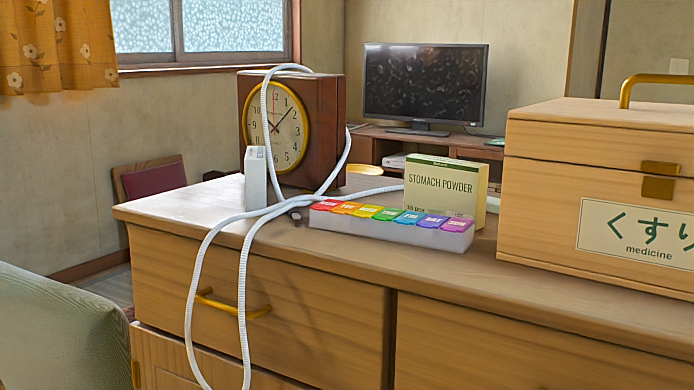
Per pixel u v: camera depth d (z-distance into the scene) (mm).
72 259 2334
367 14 3640
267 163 878
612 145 513
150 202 790
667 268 507
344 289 605
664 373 457
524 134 555
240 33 3054
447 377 561
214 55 2904
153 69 2554
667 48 3647
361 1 3643
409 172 725
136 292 791
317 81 787
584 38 3365
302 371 660
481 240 654
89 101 2299
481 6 3264
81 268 2366
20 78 1934
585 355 487
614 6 3752
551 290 524
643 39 3705
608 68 3844
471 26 3316
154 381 809
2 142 2039
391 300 599
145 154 2563
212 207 770
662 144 491
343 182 858
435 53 3248
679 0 3563
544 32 3119
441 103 3292
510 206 577
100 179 2390
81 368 897
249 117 885
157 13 2637
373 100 3497
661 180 495
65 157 2246
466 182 678
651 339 451
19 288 950
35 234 2188
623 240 523
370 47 3435
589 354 485
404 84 3378
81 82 2131
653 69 3710
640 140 499
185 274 731
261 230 680
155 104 2571
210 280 709
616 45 3792
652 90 3737
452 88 3242
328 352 634
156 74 2515
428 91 3315
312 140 811
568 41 3067
